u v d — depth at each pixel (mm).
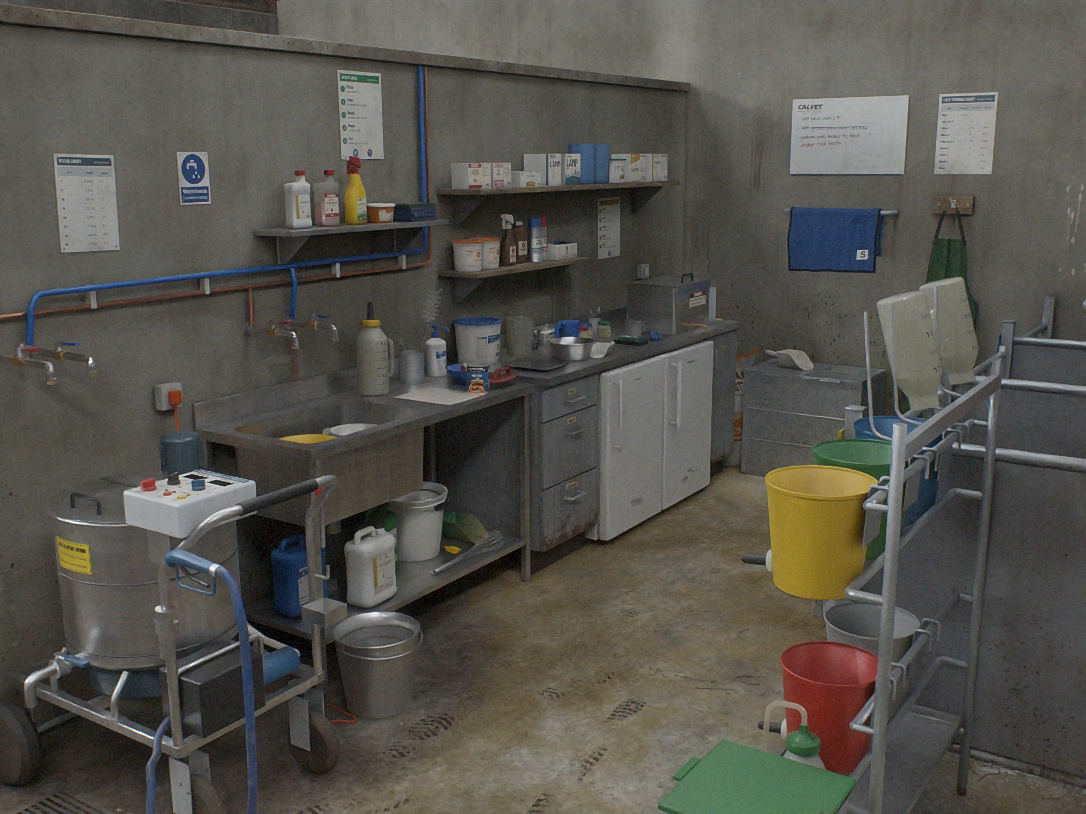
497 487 4944
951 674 3254
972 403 2704
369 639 3863
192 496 2768
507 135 5285
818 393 6148
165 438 3262
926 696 3309
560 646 4211
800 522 2412
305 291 4313
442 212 4949
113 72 3513
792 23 6316
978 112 5854
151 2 7581
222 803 2945
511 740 3533
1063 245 5748
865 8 6078
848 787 2325
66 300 3470
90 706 3125
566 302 5893
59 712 3621
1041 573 3058
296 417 4192
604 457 5159
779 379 6256
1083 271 5718
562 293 5850
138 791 3261
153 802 2851
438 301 4999
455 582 4856
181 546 2754
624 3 6873
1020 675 3142
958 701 3257
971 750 3260
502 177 5025
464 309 5165
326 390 4452
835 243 6289
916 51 5972
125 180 3595
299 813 3146
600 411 5126
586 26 7049
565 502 4977
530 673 3992
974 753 3253
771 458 6380
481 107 5094
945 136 5968
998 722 3203
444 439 5066
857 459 2852
